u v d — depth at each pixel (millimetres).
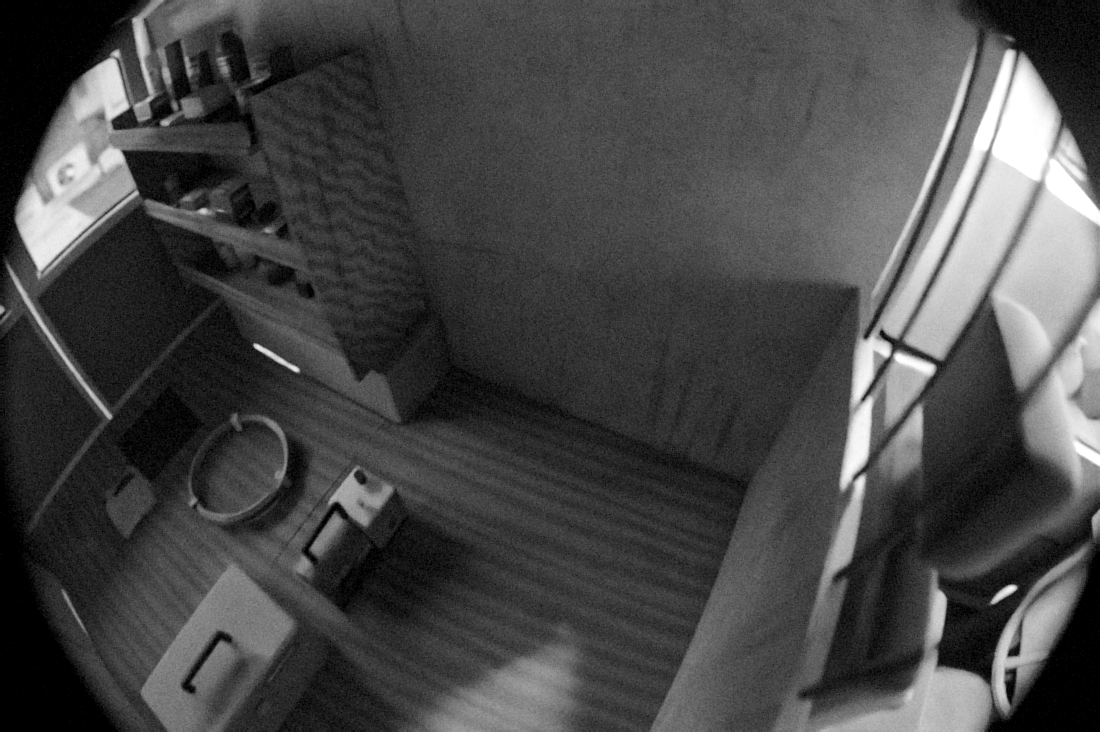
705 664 695
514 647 929
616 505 1150
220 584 777
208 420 1277
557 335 1147
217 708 607
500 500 1156
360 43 716
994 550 259
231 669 666
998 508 241
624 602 996
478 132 803
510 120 754
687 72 558
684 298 905
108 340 1173
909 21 344
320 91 691
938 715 821
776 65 489
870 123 480
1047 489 206
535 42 612
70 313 993
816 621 373
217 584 776
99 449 1171
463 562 1052
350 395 1317
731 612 715
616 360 1114
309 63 796
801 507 596
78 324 1035
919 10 324
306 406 1323
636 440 1288
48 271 873
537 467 1216
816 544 468
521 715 831
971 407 309
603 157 740
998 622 142
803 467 676
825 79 469
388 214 1001
